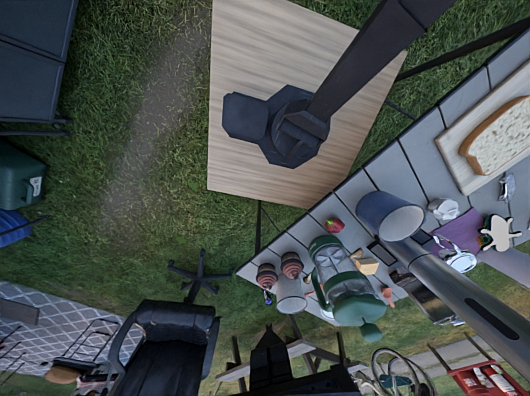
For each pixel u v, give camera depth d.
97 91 0.733
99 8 0.597
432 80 0.765
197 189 1.018
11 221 1.003
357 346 2.633
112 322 1.868
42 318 1.793
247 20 0.305
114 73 0.703
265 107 0.339
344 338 2.453
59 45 0.565
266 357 0.148
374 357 2.759
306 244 0.385
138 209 1.077
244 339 2.309
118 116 0.790
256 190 0.499
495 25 0.661
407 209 0.286
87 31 0.627
